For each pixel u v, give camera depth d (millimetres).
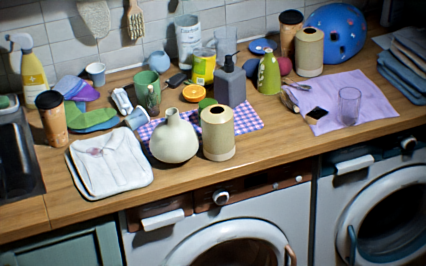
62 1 2239
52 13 2250
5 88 2340
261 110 2218
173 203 2064
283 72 2333
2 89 2339
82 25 2308
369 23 2600
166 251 2171
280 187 2180
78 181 1985
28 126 2214
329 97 2251
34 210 1917
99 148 2062
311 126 2137
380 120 2145
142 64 2462
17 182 2303
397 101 2216
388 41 2494
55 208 1919
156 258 2173
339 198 2309
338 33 2341
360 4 2646
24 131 2197
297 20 2329
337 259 2486
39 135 2177
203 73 2305
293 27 2338
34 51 2301
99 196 1921
